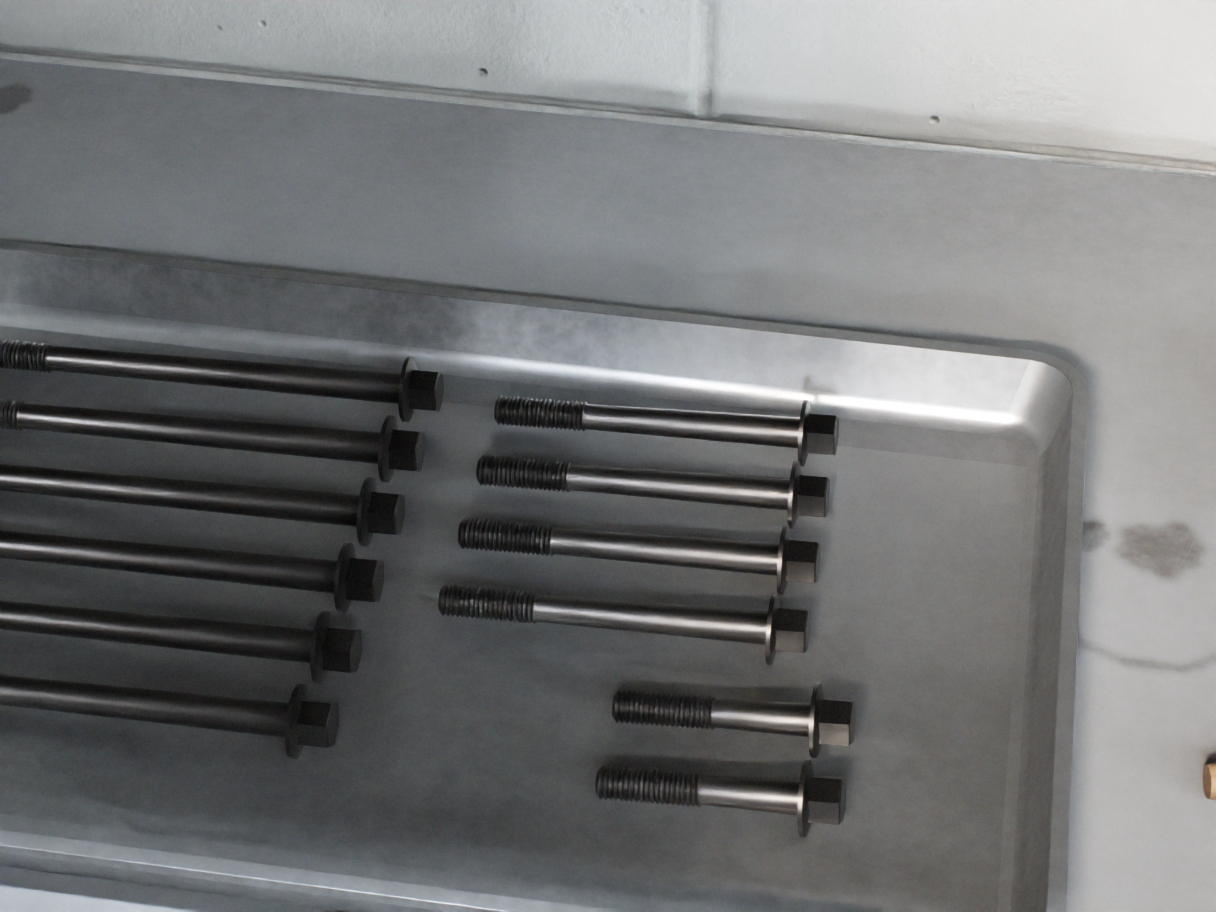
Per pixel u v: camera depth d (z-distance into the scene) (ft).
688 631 3.247
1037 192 3.999
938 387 3.591
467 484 3.503
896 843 3.065
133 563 3.322
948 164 4.048
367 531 3.371
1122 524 3.468
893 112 4.345
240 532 3.431
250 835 3.062
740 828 3.078
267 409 3.608
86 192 3.969
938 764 3.154
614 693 3.232
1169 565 3.413
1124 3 4.153
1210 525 3.469
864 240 3.906
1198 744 3.188
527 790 3.117
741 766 3.148
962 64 4.267
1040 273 3.854
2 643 3.280
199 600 3.339
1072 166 4.048
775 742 3.177
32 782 3.116
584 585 3.367
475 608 3.286
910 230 3.926
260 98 4.154
